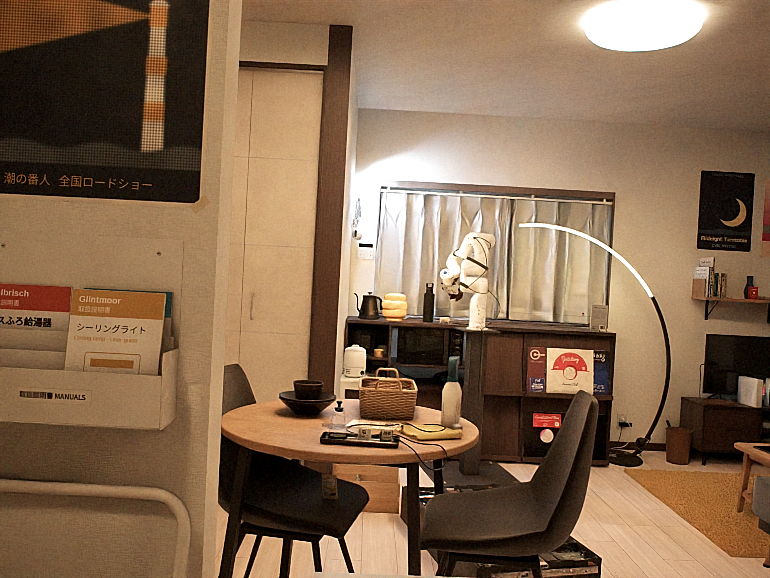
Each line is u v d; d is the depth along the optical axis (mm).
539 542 1847
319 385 2222
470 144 5017
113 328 1087
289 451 1782
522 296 5043
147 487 1136
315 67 3363
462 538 1885
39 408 1061
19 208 1137
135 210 1140
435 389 4570
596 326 4680
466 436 2031
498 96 4497
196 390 1148
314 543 2055
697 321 5069
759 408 4690
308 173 3398
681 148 5041
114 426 1063
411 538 1840
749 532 3341
